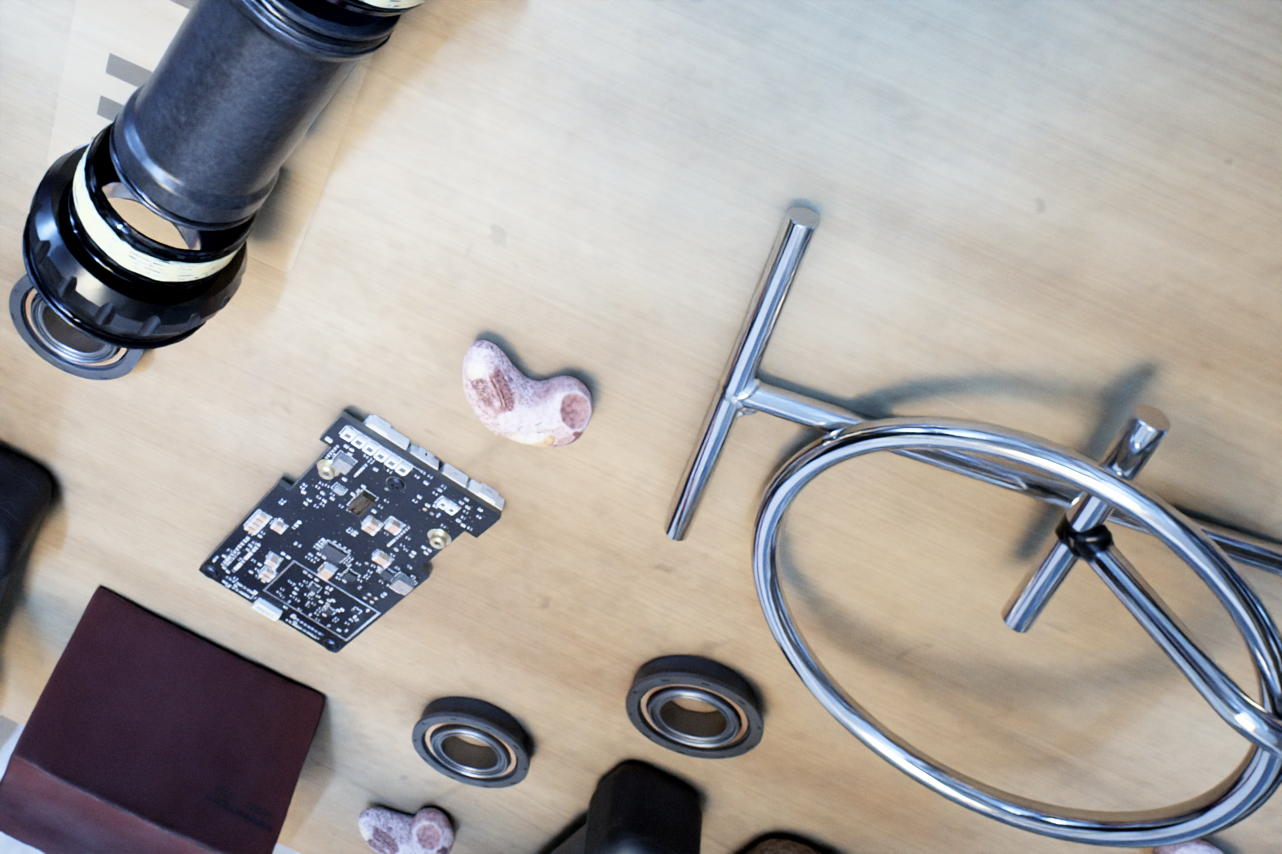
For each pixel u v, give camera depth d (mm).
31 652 383
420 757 355
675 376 248
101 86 246
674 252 231
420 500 284
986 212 209
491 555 295
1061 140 198
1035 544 247
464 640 318
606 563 286
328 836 397
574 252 237
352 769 369
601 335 247
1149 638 253
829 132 208
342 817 388
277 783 326
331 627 323
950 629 267
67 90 249
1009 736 281
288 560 312
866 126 206
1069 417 228
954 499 246
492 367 248
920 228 214
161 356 287
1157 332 213
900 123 204
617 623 297
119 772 314
